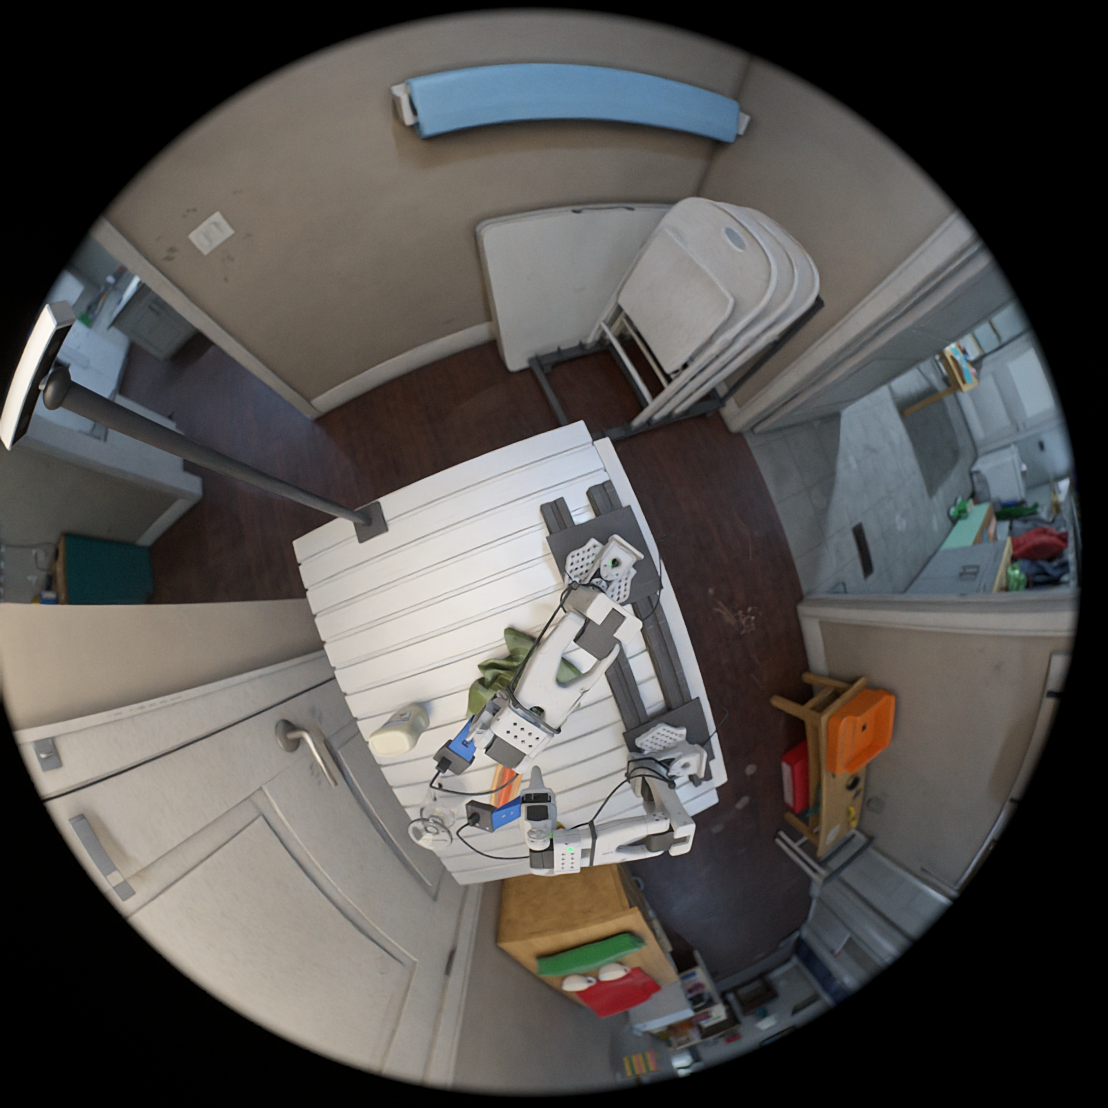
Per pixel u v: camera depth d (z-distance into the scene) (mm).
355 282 891
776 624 1464
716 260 699
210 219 300
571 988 505
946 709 509
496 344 1567
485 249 879
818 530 1504
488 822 329
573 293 1182
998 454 1122
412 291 1065
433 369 1555
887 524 1514
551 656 307
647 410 1246
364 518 564
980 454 1552
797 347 891
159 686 262
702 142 484
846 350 713
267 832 312
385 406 1538
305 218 525
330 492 1503
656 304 921
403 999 201
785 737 1412
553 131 480
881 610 888
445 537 606
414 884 540
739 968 1138
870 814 851
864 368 813
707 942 1239
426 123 320
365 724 577
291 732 488
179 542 1478
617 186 758
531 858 283
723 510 1506
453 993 285
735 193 631
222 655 423
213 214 292
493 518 609
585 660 591
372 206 607
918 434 1587
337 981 154
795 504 1514
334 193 491
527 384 1548
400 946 338
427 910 500
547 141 522
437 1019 182
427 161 509
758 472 1524
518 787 545
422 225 767
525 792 393
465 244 923
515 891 849
